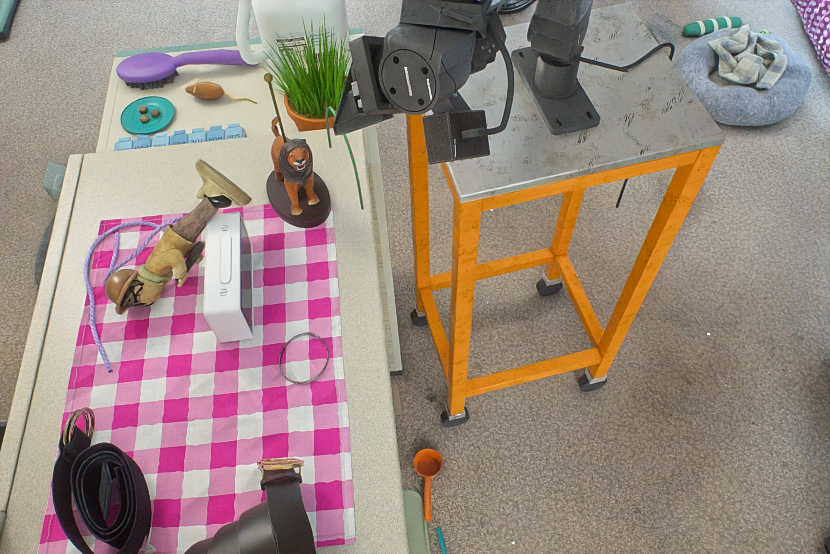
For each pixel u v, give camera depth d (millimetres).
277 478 597
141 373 753
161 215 879
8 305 1905
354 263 827
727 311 1816
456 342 1267
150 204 891
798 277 1869
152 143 1056
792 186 2048
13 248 2017
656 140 948
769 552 1481
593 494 1560
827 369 1714
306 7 1005
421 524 1533
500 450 1624
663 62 1039
